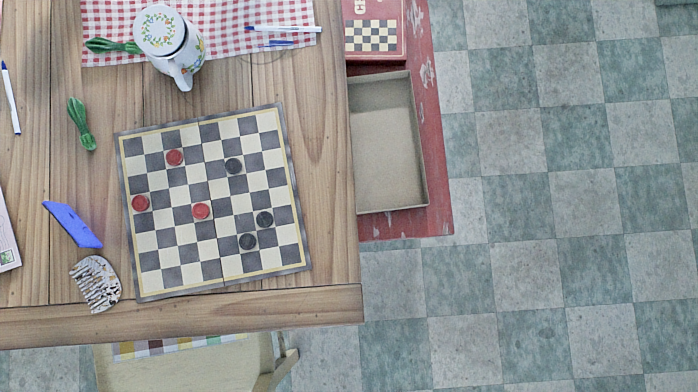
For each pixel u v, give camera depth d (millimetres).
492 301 1498
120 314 760
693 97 1580
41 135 796
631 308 1495
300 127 798
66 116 801
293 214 776
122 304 762
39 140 795
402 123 1105
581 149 1559
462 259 1514
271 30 810
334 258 771
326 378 1469
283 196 780
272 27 807
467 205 1536
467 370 1472
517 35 1607
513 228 1527
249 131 793
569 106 1577
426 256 1516
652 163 1553
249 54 814
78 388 1466
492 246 1520
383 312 1494
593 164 1552
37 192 785
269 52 814
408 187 1087
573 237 1523
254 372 1031
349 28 1100
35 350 1480
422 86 1118
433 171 1093
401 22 1102
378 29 1100
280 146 790
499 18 1615
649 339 1484
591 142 1562
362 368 1473
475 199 1538
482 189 1542
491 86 1585
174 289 761
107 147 794
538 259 1514
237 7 821
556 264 1512
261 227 765
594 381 1468
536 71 1592
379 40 1096
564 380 1468
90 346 1481
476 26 1611
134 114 801
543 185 1544
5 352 1479
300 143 795
